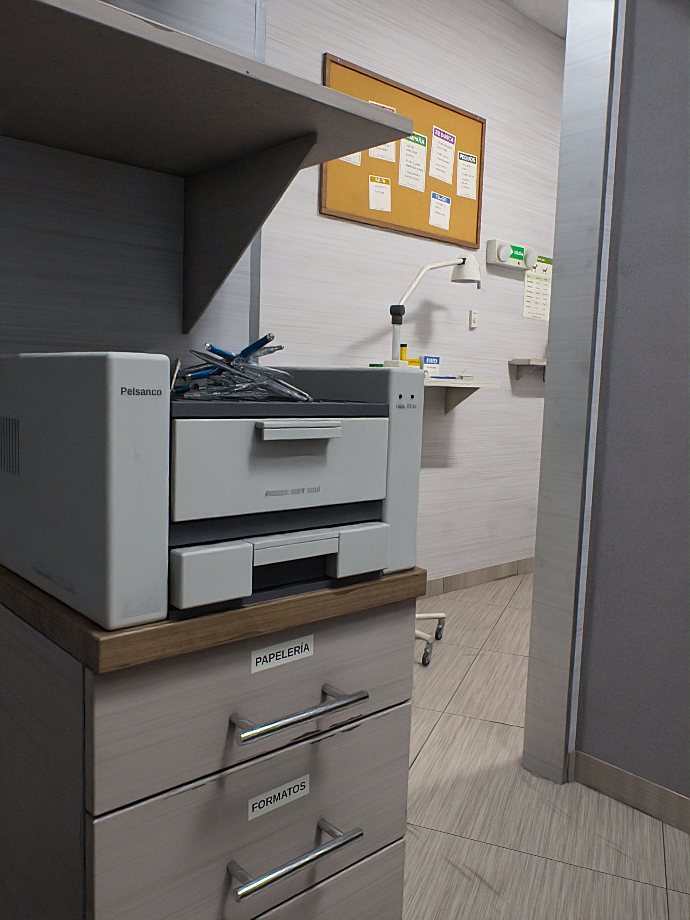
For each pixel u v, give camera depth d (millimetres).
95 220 945
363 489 754
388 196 3060
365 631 789
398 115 797
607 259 1763
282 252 2750
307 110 748
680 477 1662
